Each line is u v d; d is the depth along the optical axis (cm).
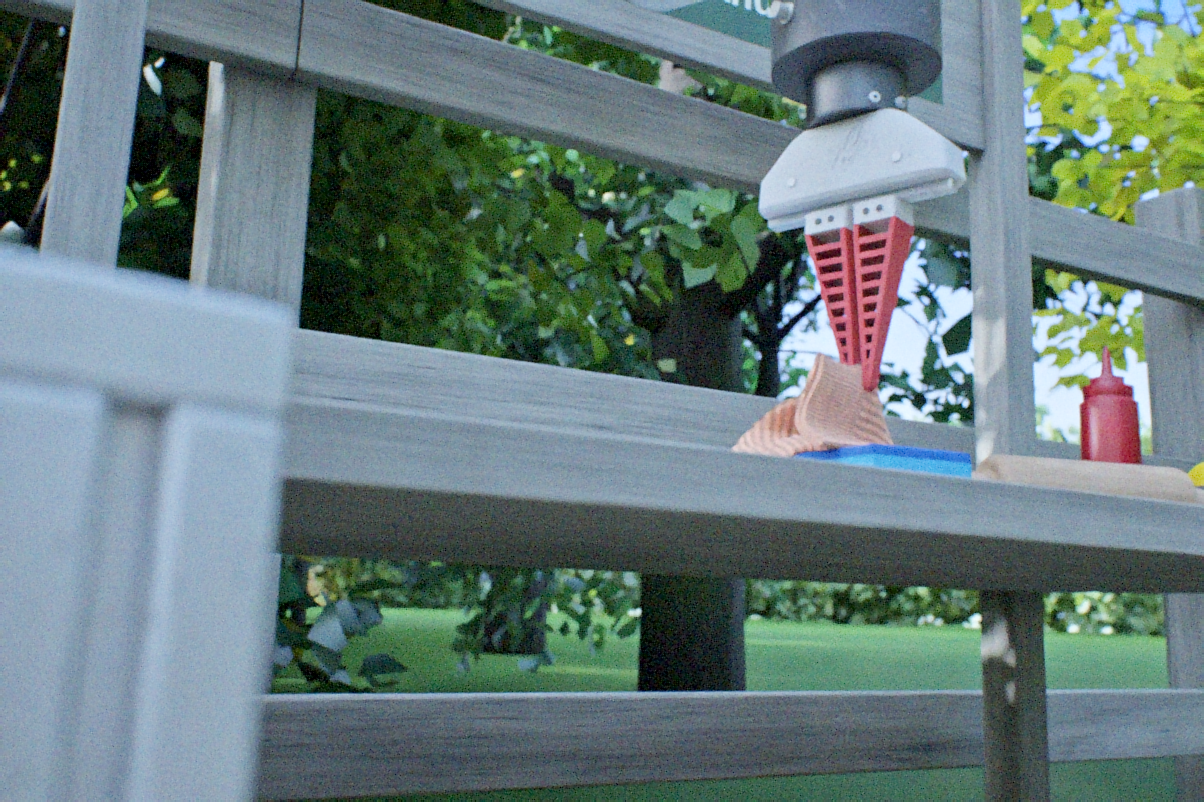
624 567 96.6
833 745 128.2
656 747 117.2
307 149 112.1
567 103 123.8
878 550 59.5
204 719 15.1
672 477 40.7
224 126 108.3
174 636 15.0
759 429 69.6
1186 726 158.6
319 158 258.7
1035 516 49.7
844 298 64.6
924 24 64.1
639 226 475.9
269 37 108.3
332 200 261.4
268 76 111.2
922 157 62.0
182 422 15.4
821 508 43.9
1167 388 182.5
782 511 42.9
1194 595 174.9
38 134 211.5
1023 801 122.4
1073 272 164.6
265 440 16.1
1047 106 279.1
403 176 258.8
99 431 14.6
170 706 14.8
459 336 343.7
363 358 108.0
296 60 109.4
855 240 64.5
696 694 120.8
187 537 15.2
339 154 323.2
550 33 609.5
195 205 172.7
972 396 502.7
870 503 45.1
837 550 60.8
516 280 414.8
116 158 86.5
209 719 15.1
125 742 14.8
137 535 15.5
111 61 87.4
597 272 238.9
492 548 71.7
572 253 659.9
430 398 110.8
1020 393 132.0
